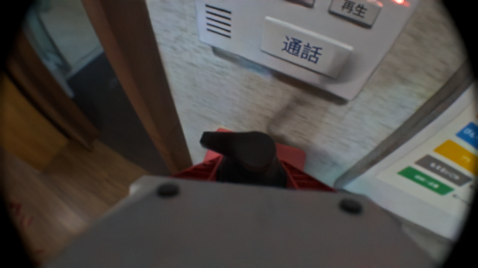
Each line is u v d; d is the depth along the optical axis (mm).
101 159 1392
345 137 220
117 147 1447
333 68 138
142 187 59
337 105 194
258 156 104
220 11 150
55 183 1277
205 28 169
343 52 127
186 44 229
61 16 2355
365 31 114
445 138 146
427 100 146
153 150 1451
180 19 205
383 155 190
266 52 155
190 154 508
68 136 1469
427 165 174
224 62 222
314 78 156
